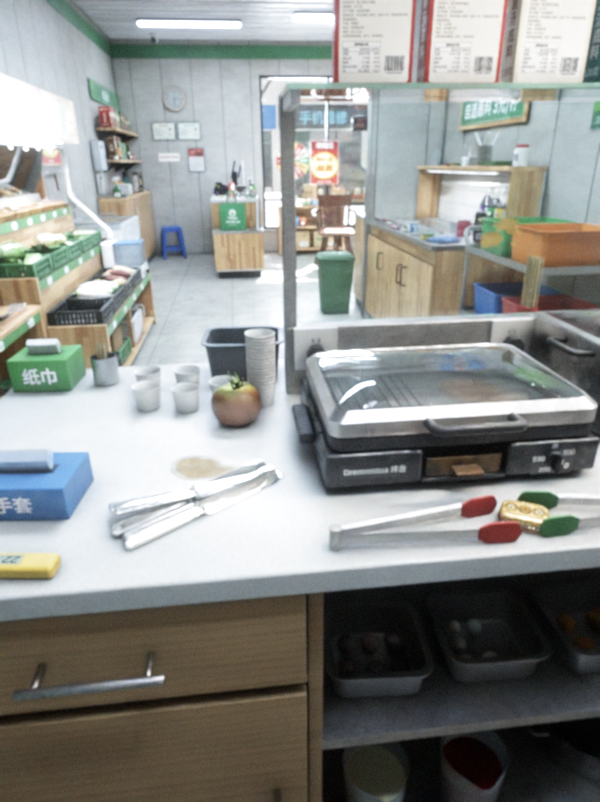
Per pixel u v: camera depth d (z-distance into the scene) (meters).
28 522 0.722
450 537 0.665
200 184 8.163
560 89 0.889
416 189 4.498
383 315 4.211
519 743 1.189
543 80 0.863
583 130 2.654
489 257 2.652
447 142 4.323
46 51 4.751
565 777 1.122
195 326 4.747
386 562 0.642
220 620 0.659
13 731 0.692
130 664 0.670
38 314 2.844
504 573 0.664
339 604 0.991
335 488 0.789
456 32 0.824
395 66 0.830
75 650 0.652
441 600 1.010
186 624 0.655
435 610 0.975
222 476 0.791
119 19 6.369
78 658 0.657
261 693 0.729
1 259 3.036
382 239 4.193
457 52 0.834
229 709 0.720
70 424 0.995
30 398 1.109
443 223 4.144
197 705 0.714
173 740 0.732
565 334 0.980
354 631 1.003
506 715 0.858
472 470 0.759
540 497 0.724
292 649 0.691
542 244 2.295
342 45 0.817
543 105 2.979
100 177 6.198
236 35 7.233
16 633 0.632
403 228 3.865
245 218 6.532
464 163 3.583
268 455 0.880
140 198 7.227
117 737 0.718
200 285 6.358
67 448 0.911
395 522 0.686
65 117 3.891
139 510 0.706
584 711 0.866
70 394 1.126
